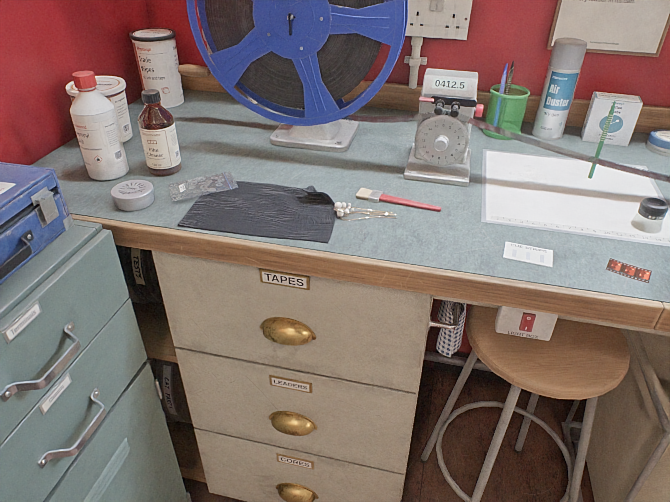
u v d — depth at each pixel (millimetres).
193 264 876
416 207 892
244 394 1049
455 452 1520
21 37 949
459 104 927
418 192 939
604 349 986
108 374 852
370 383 942
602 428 1272
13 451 669
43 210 721
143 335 1126
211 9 901
